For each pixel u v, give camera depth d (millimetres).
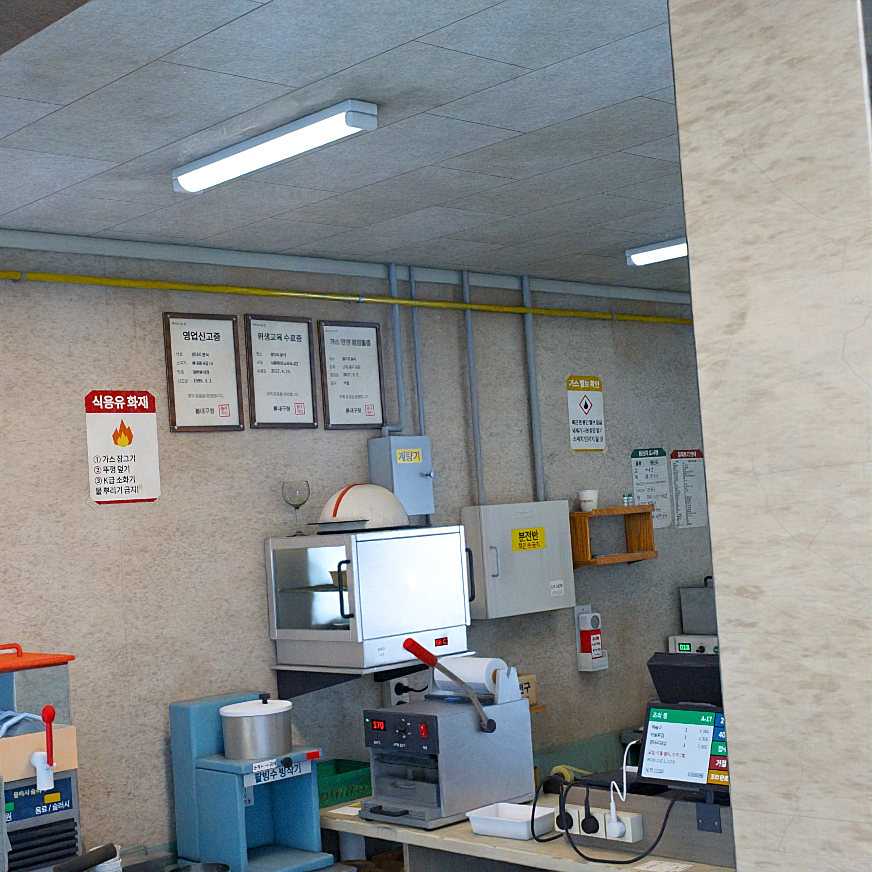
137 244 3762
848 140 416
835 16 419
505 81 2571
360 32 2255
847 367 417
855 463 416
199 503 3846
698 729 2908
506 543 4527
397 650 3772
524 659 4677
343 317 4259
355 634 3687
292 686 3921
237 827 3427
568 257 4490
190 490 3829
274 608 3939
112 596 3637
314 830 3580
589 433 5004
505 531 4529
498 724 3595
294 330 4117
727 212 447
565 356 4952
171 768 3715
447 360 4548
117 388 3700
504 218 3806
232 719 3503
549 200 3617
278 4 2108
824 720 425
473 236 4029
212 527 3868
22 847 3038
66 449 3583
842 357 419
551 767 4723
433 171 3219
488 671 3643
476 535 4478
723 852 2909
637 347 5239
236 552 3916
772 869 439
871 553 413
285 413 4068
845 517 419
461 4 2161
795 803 432
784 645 434
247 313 4012
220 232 3730
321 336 4177
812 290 426
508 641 4632
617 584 5042
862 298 414
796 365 430
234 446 3942
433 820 3418
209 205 3405
